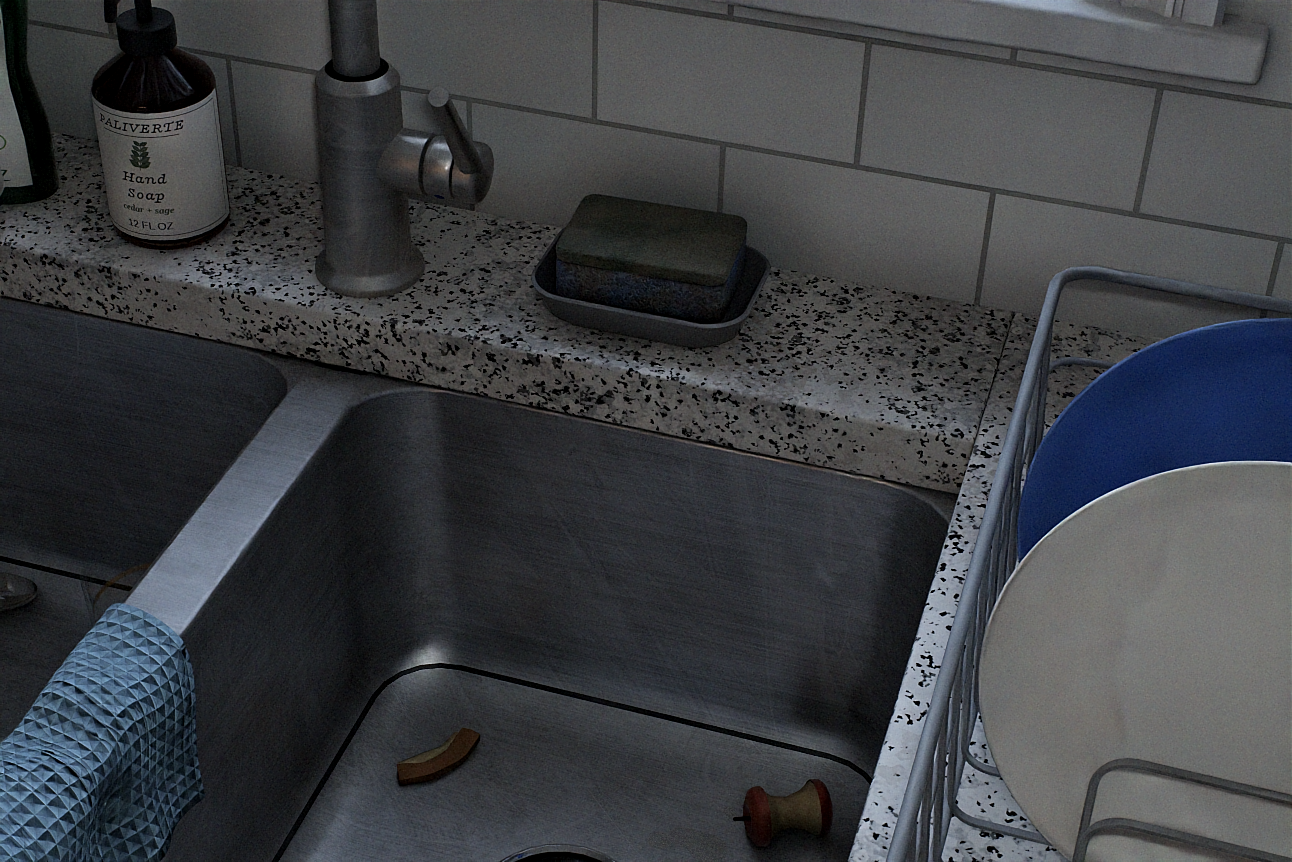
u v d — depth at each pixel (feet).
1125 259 3.624
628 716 3.972
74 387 4.000
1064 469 2.634
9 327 3.966
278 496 3.466
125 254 3.827
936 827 2.527
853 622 3.734
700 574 3.782
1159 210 3.550
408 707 3.990
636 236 3.628
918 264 3.756
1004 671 2.442
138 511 4.130
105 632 3.162
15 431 4.112
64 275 3.839
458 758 3.876
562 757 3.910
